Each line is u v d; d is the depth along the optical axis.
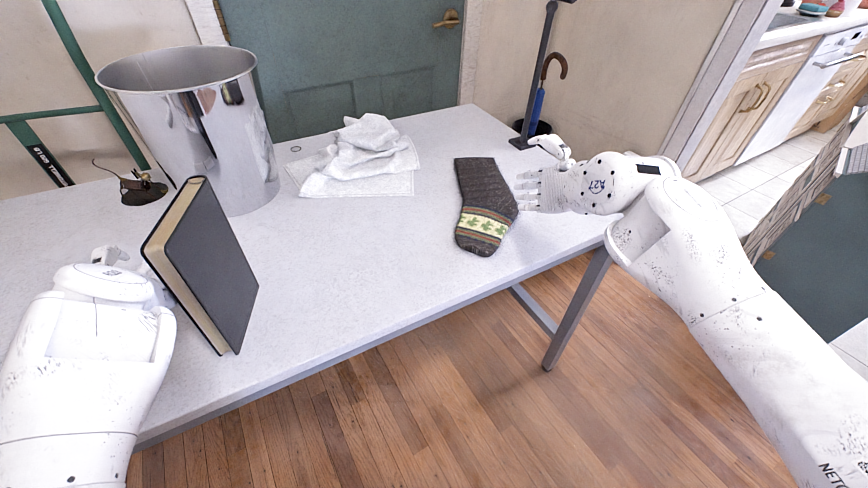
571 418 1.233
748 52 1.142
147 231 0.759
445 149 1.042
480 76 1.604
